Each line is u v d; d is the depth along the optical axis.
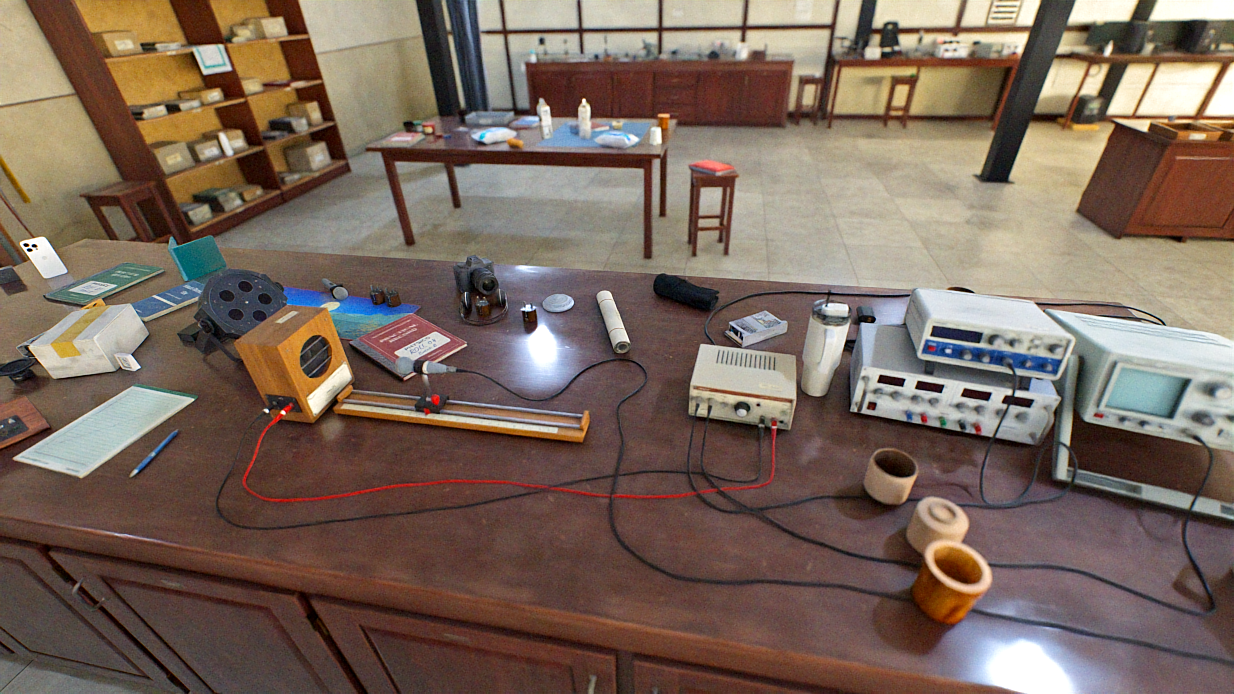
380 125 7.325
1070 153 6.162
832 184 5.451
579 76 7.679
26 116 3.650
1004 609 0.859
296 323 1.222
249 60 5.263
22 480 1.146
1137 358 0.988
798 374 1.384
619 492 1.077
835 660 0.803
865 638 0.827
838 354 1.231
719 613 0.865
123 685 1.636
